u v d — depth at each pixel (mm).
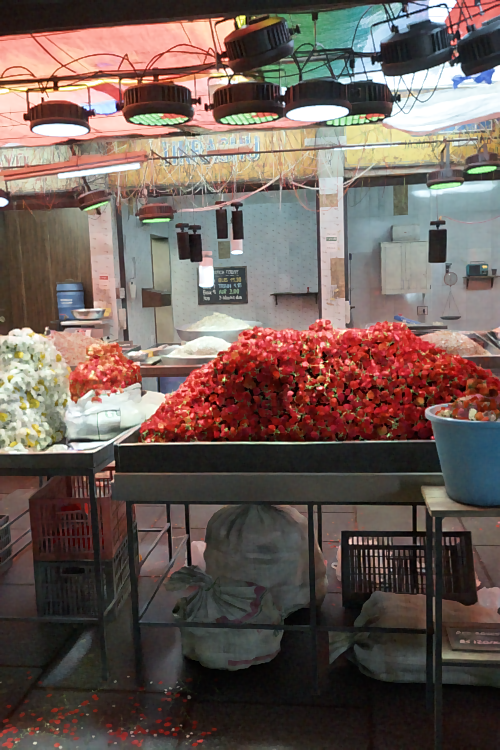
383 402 2464
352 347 2576
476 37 2213
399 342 2586
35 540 3097
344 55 2627
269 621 2701
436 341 5529
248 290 9230
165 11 1775
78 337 6110
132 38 3380
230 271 9215
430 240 5752
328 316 6766
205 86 4253
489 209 8713
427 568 2330
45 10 1813
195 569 2654
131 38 3380
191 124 5508
